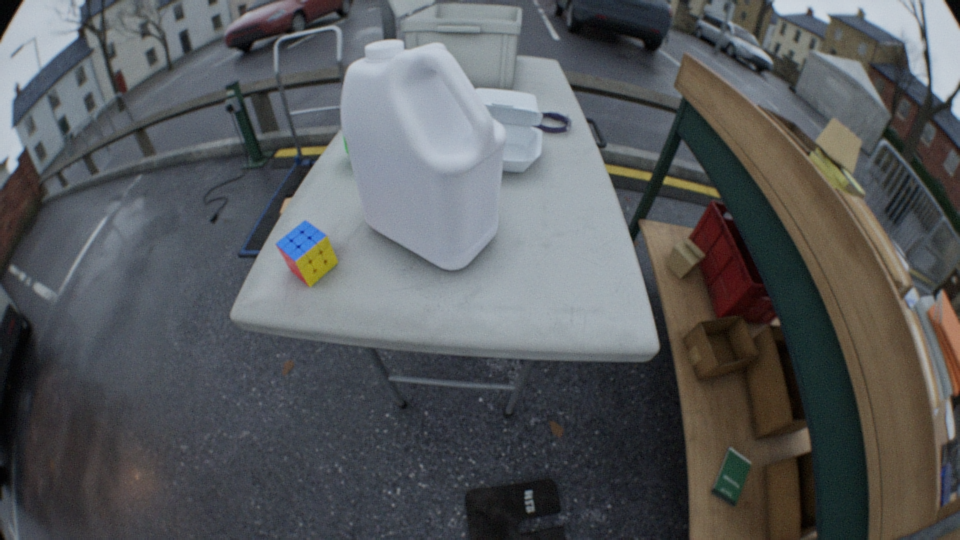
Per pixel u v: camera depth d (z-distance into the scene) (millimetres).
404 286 428
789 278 470
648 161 1903
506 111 612
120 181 1976
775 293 510
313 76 1719
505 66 773
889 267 244
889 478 132
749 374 835
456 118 322
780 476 587
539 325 403
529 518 829
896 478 119
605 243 492
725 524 589
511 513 838
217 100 1743
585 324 406
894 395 174
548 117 734
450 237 379
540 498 866
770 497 594
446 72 270
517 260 462
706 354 817
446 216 353
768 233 536
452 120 319
